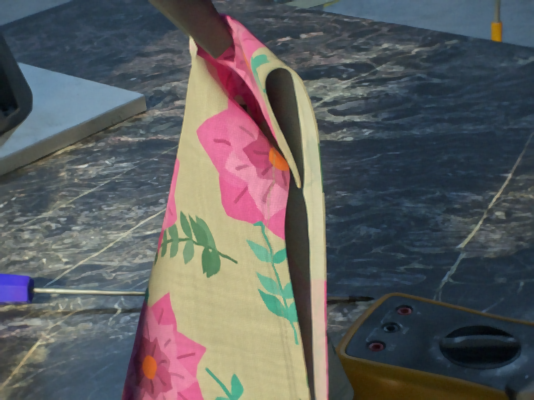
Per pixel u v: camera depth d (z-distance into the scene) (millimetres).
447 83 1104
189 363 513
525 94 1065
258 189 457
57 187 953
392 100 1075
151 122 1067
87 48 1276
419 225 849
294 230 477
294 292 486
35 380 703
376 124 1026
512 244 814
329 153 976
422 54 1183
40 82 1137
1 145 999
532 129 992
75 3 1451
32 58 1258
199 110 467
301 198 467
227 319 492
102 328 752
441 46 1201
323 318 464
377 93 1093
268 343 482
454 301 751
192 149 477
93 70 1209
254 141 462
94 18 1377
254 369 493
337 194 905
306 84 1128
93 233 874
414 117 1034
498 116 1023
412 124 1020
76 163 994
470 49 1186
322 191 448
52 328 756
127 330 747
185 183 488
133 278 808
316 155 446
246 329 487
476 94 1074
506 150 957
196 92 467
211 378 509
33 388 696
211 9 459
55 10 1430
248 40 450
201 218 483
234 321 490
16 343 743
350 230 850
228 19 468
